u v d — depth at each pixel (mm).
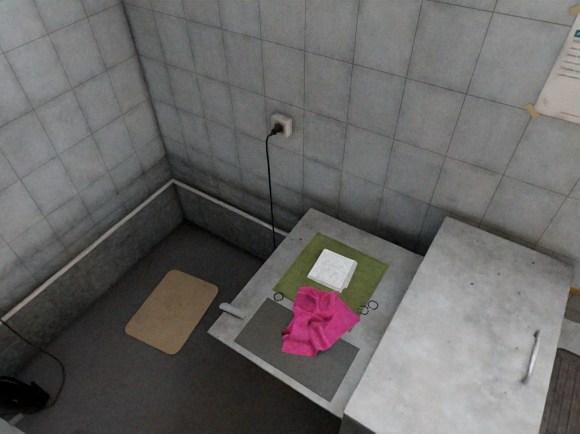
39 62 1729
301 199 2126
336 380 1362
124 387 2201
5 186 1810
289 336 1432
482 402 1103
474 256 1434
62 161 1999
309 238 1785
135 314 2492
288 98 1743
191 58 1918
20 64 1669
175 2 1755
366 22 1350
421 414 1087
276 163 2055
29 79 1721
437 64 1308
